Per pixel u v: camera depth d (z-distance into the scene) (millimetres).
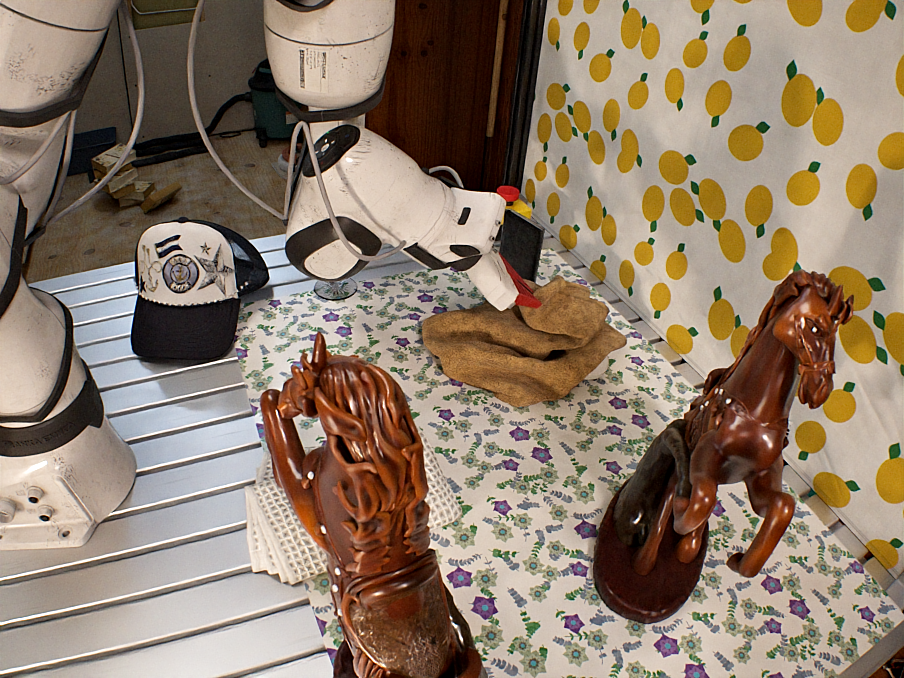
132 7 2815
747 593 577
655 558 569
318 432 718
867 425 604
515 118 1098
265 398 381
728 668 513
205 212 2671
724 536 633
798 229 645
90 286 921
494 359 781
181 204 2722
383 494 270
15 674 456
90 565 560
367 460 261
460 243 635
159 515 608
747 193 702
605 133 923
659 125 813
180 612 527
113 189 2557
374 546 289
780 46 603
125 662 480
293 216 654
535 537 625
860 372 603
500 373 795
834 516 657
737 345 769
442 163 2144
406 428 272
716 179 743
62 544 557
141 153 3116
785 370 376
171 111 3216
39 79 343
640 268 920
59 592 521
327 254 648
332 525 317
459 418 752
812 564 604
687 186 792
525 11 988
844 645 526
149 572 555
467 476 683
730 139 706
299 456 380
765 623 550
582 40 917
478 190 2275
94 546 568
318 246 636
